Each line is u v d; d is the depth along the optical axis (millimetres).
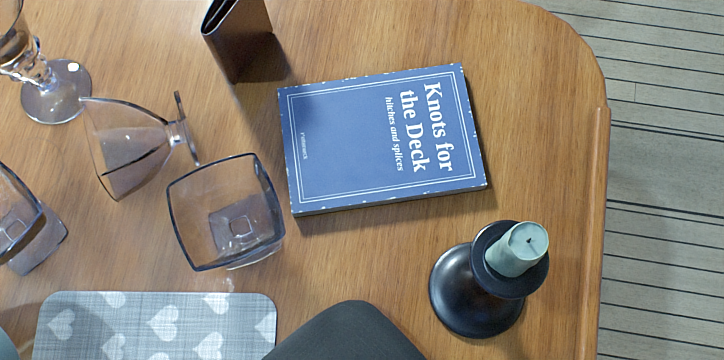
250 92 720
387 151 679
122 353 634
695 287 1376
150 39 742
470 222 672
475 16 745
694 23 1567
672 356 1335
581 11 1582
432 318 643
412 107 694
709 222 1419
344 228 672
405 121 689
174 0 757
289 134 687
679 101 1506
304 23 745
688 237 1409
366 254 663
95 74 730
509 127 703
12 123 713
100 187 689
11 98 722
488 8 748
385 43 736
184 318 643
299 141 684
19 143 706
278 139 703
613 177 1451
